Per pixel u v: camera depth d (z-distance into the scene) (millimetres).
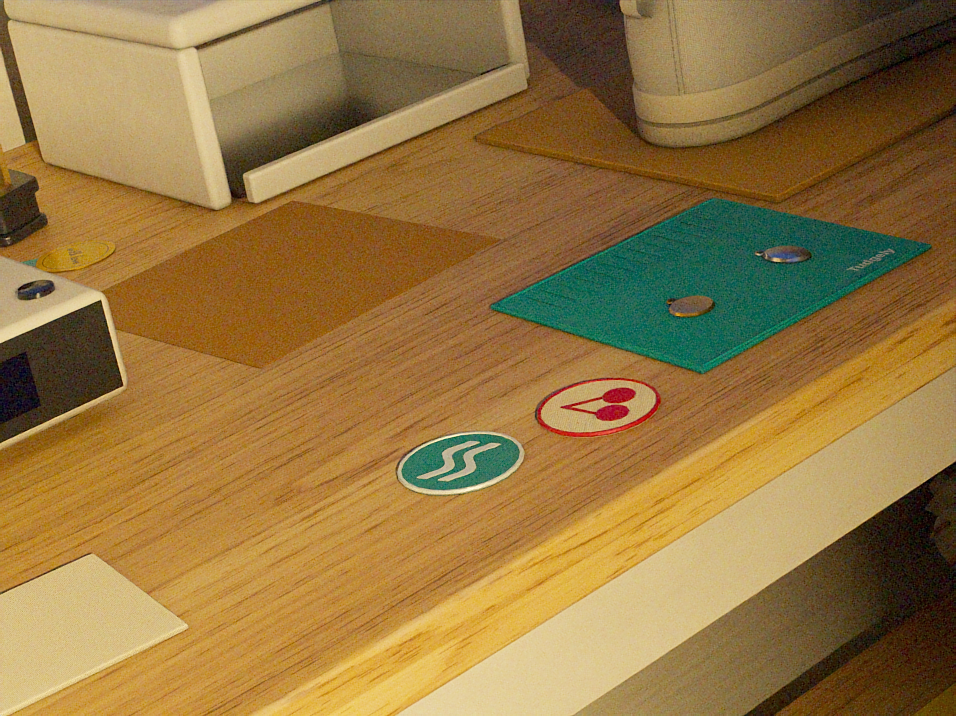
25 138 1207
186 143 998
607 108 1040
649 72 955
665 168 945
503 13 1099
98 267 961
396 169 1020
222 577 671
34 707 618
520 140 1016
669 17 938
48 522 729
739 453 709
